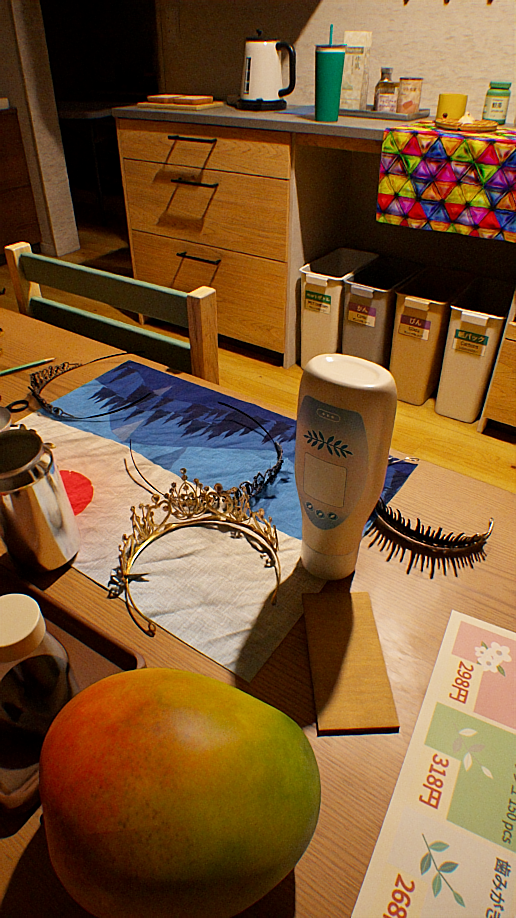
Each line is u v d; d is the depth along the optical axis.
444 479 0.617
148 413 0.720
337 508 0.444
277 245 1.991
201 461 0.641
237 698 0.312
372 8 1.834
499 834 0.338
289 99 2.153
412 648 0.448
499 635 0.455
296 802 0.281
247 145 1.864
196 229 2.161
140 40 4.533
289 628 0.463
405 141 1.562
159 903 0.247
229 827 0.258
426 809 0.351
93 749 0.272
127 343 0.923
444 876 0.321
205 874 0.250
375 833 0.341
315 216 2.047
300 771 0.291
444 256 2.106
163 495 0.594
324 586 0.499
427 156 1.547
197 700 0.298
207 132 1.924
